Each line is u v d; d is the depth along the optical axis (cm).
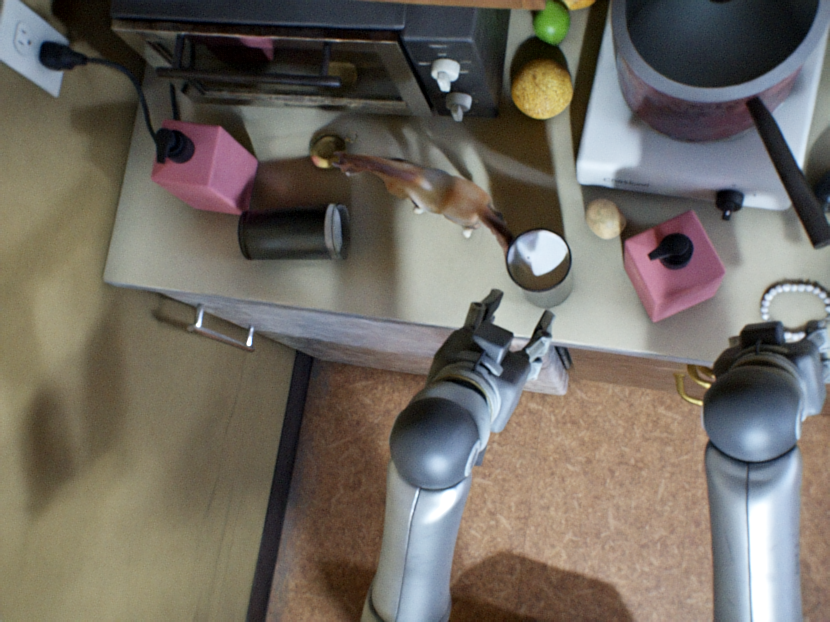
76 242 124.2
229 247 127.6
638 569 195.1
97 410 134.0
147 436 148.6
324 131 127.8
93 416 133.2
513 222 120.2
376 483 209.0
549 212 119.5
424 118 125.2
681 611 192.3
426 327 123.4
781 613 79.2
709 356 112.6
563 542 198.9
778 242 113.3
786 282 112.4
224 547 183.5
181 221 129.7
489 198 110.6
